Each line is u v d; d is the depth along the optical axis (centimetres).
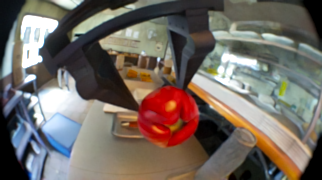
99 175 13.9
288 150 5.4
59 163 44.7
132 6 204.6
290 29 12.4
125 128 32.4
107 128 29.6
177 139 8.1
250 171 33.3
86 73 5.4
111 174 15.6
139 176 17.6
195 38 6.0
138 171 19.0
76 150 16.8
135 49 368.8
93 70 5.5
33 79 49.0
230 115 22.0
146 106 7.8
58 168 38.1
